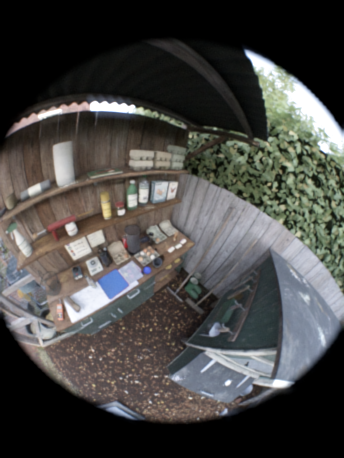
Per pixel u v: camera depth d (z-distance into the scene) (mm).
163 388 422
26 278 341
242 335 350
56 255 602
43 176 307
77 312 483
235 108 258
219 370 346
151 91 276
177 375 346
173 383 510
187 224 1553
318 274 453
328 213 363
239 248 1127
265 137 448
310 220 611
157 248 1212
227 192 1010
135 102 349
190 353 584
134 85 193
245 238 1041
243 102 207
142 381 476
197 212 1363
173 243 1319
